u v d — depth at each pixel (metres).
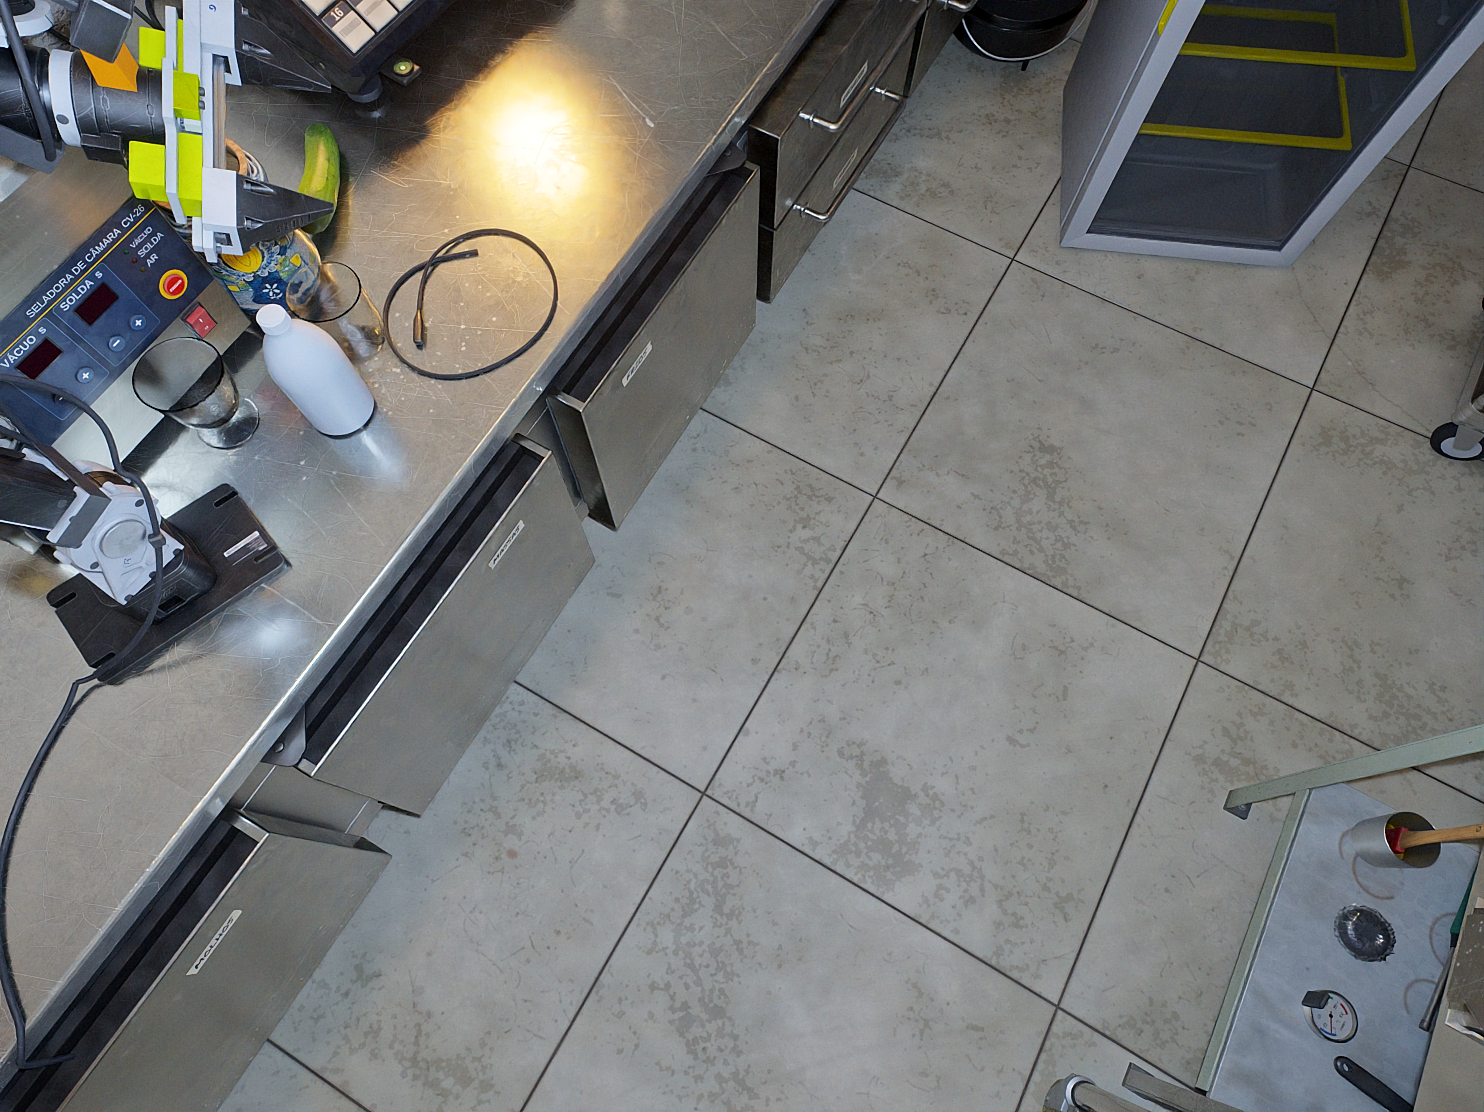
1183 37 1.560
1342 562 1.781
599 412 1.209
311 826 1.158
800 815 1.607
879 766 1.638
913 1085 1.461
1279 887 1.324
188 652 0.987
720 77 1.286
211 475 1.062
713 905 1.554
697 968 1.519
